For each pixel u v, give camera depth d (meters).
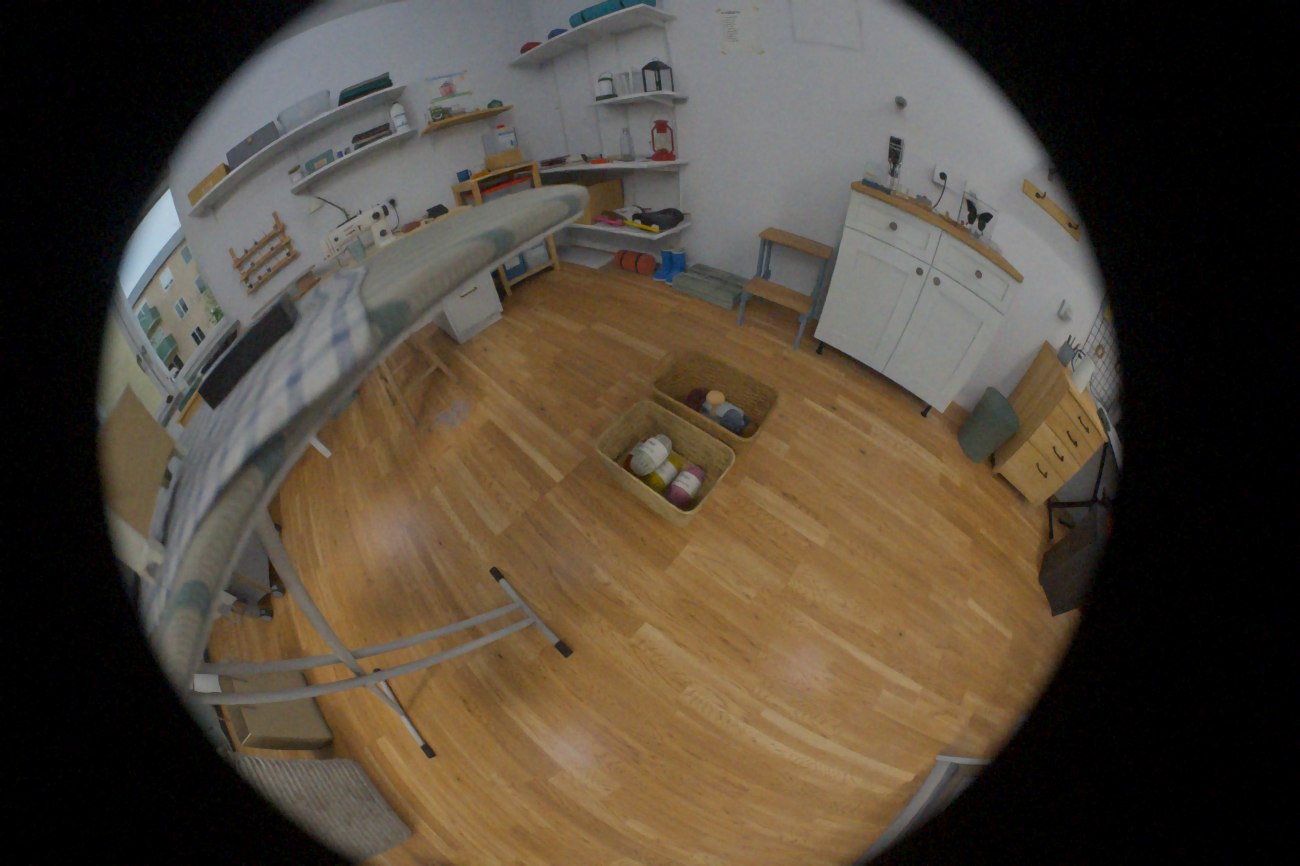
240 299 0.806
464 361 1.570
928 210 0.596
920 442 0.908
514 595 0.788
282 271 0.976
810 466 0.952
